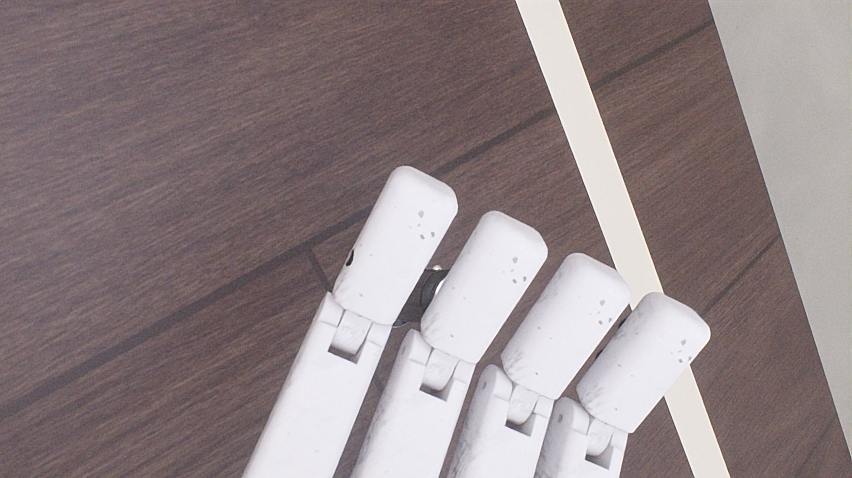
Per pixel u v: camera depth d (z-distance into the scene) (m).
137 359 0.192
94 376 0.185
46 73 0.181
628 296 0.109
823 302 0.750
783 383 0.412
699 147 0.368
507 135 0.282
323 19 0.232
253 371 0.212
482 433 0.114
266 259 0.216
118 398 0.188
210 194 0.206
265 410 0.214
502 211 0.279
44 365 0.178
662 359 0.114
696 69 0.369
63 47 0.184
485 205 0.273
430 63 0.259
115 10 0.192
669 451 0.340
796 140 0.680
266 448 0.100
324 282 0.228
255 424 0.212
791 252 0.751
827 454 0.442
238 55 0.214
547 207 0.295
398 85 0.250
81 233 0.185
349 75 0.238
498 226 0.104
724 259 0.378
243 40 0.215
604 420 0.119
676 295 0.349
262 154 0.217
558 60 0.303
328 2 0.234
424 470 0.108
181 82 0.203
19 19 0.178
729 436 0.373
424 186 0.100
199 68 0.206
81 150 0.186
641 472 0.326
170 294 0.198
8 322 0.174
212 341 0.205
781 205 0.732
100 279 0.187
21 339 0.175
